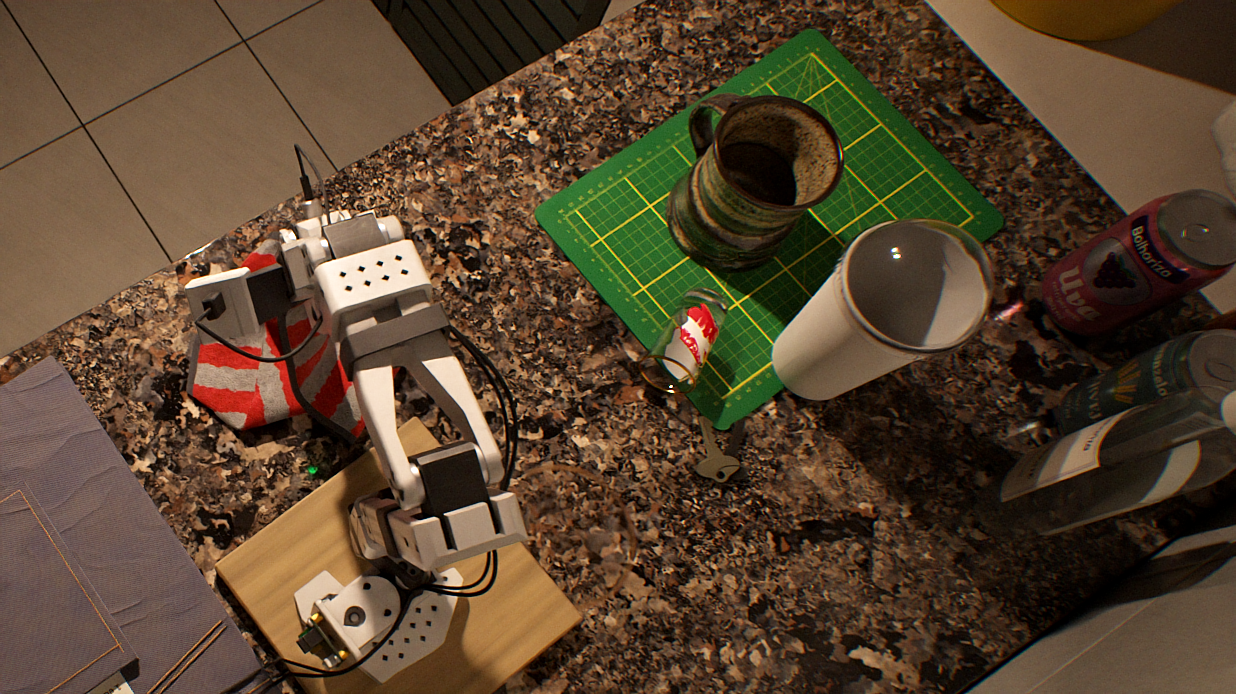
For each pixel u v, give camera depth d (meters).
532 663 0.759
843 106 0.888
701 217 0.814
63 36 1.983
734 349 0.825
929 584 0.776
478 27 1.709
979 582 0.776
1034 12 0.910
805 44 0.906
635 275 0.843
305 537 0.770
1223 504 0.800
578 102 0.892
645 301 0.837
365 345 0.548
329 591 0.744
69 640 0.718
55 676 0.711
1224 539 0.728
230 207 1.881
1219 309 0.850
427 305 0.558
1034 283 0.845
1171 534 0.787
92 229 1.868
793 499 0.794
